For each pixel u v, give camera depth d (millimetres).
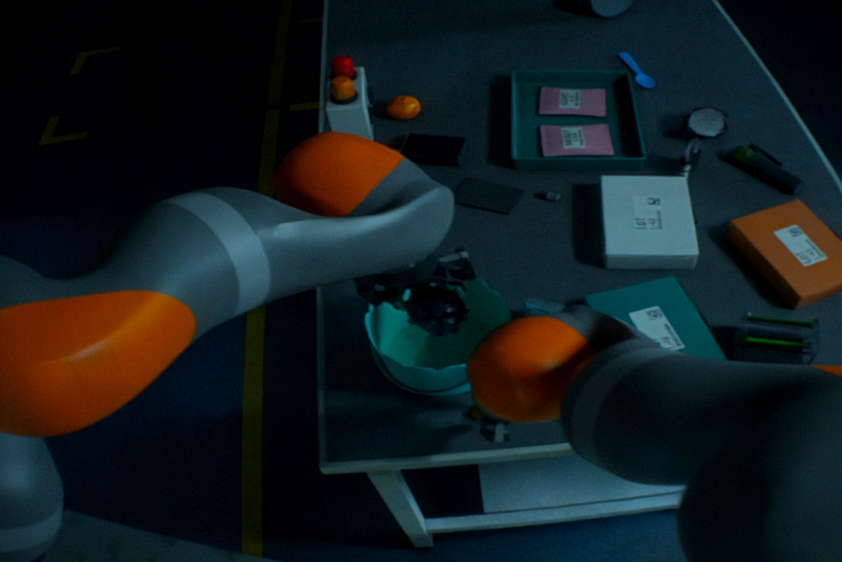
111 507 1947
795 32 3098
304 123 2904
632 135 1525
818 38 3063
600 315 841
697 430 583
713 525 445
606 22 1803
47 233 2652
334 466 1128
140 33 3485
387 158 806
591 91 1604
